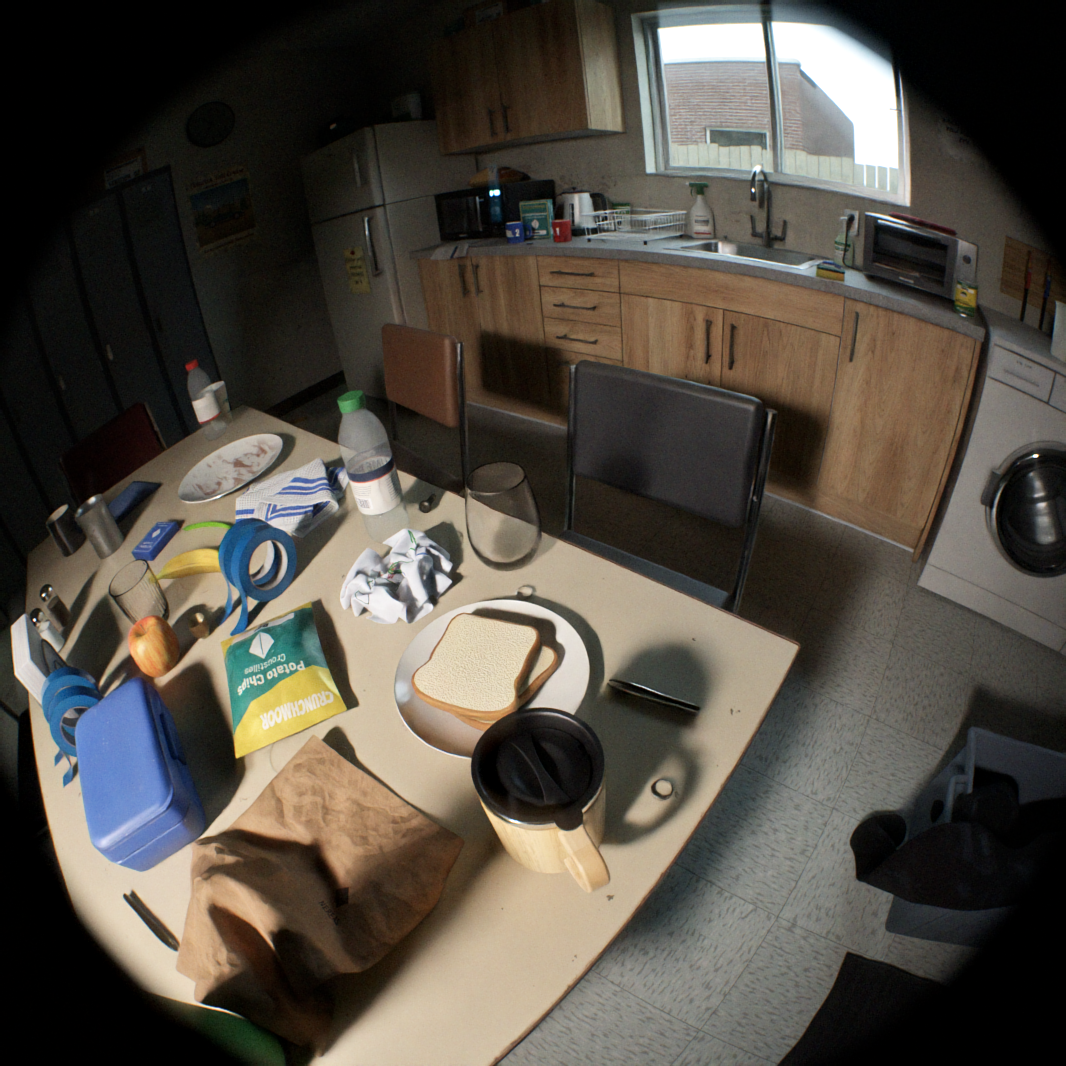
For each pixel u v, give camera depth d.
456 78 1.799
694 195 1.887
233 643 0.550
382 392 2.966
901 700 1.204
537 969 0.307
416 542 0.648
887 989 0.625
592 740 0.338
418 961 0.313
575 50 1.428
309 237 2.765
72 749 0.414
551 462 2.305
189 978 0.262
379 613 0.598
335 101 2.333
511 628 0.539
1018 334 0.988
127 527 0.872
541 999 0.287
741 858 0.976
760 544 1.771
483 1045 0.256
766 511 1.911
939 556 1.390
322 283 3.004
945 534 1.339
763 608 1.544
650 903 0.929
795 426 1.686
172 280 1.878
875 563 1.630
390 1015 0.273
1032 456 0.969
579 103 1.608
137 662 0.526
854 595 1.532
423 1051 0.249
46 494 1.693
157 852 0.347
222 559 0.609
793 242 1.746
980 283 1.278
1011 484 1.060
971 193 1.083
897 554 1.650
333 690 0.516
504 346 2.388
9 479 1.477
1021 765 0.736
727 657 0.525
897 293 1.223
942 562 1.390
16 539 1.584
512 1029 0.267
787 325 1.494
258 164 2.218
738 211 1.813
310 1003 0.252
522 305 2.172
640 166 1.941
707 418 0.832
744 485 0.847
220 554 0.613
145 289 1.778
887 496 1.566
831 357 1.452
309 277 2.908
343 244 2.411
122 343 1.797
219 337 2.594
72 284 1.428
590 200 2.026
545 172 2.246
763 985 0.729
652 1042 0.673
